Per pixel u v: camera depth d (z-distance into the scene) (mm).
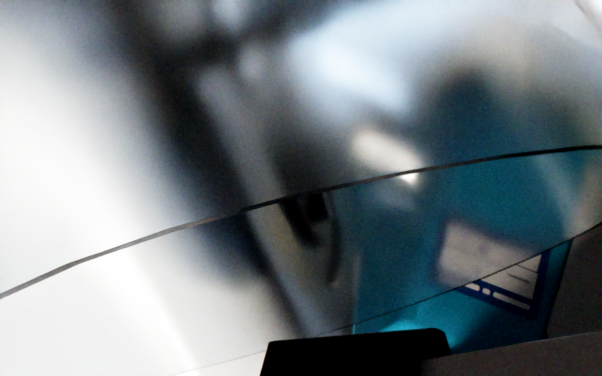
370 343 87
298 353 88
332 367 86
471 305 379
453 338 375
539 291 380
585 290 386
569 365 80
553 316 378
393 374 84
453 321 377
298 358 88
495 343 374
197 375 216
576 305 383
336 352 87
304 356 88
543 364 81
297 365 87
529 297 379
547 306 378
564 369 80
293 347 89
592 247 390
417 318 377
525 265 383
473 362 83
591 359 80
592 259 389
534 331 375
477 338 375
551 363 81
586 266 388
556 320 378
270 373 88
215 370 216
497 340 374
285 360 88
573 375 80
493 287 381
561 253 385
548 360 81
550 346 82
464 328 376
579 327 382
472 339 375
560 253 385
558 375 80
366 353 86
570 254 386
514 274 382
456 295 380
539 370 81
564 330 379
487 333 375
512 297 379
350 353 87
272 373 88
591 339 81
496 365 83
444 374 84
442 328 376
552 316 378
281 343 89
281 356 89
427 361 85
